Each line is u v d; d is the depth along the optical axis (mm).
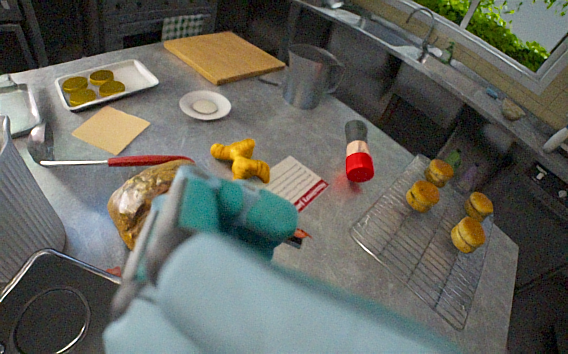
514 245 597
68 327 164
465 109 1967
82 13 1764
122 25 1507
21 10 1461
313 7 1862
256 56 884
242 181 104
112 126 526
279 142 629
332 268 438
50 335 157
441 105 1583
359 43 1801
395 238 516
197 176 83
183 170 82
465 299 447
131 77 668
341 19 1800
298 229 452
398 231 531
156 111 598
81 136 482
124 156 449
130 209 337
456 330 397
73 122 506
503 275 513
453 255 496
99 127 513
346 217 524
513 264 546
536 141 1357
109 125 525
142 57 758
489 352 376
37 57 1697
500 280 500
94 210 391
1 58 1571
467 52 1782
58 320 165
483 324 414
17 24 1144
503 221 1500
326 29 2491
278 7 2822
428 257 502
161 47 831
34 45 1634
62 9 1668
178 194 67
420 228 553
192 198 66
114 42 1592
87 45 1906
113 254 355
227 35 966
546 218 1296
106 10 1407
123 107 579
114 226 385
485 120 1879
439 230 535
